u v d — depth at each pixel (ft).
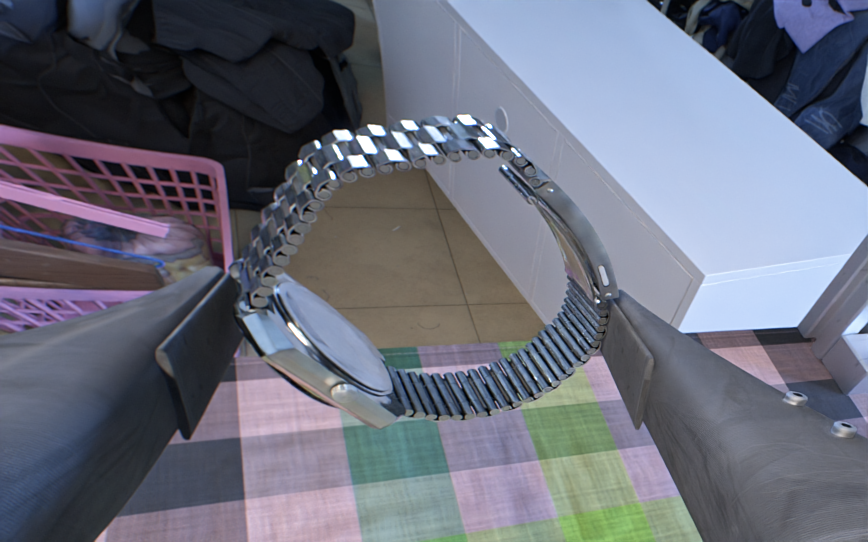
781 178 3.698
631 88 3.862
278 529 1.013
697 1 8.024
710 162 3.585
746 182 3.562
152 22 4.271
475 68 3.944
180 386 0.324
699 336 1.557
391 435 1.169
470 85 4.080
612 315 0.470
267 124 4.570
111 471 0.270
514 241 4.425
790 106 6.552
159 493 0.998
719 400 0.349
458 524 1.101
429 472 1.145
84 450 0.256
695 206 3.279
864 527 0.262
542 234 4.064
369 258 5.095
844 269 1.486
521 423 1.261
